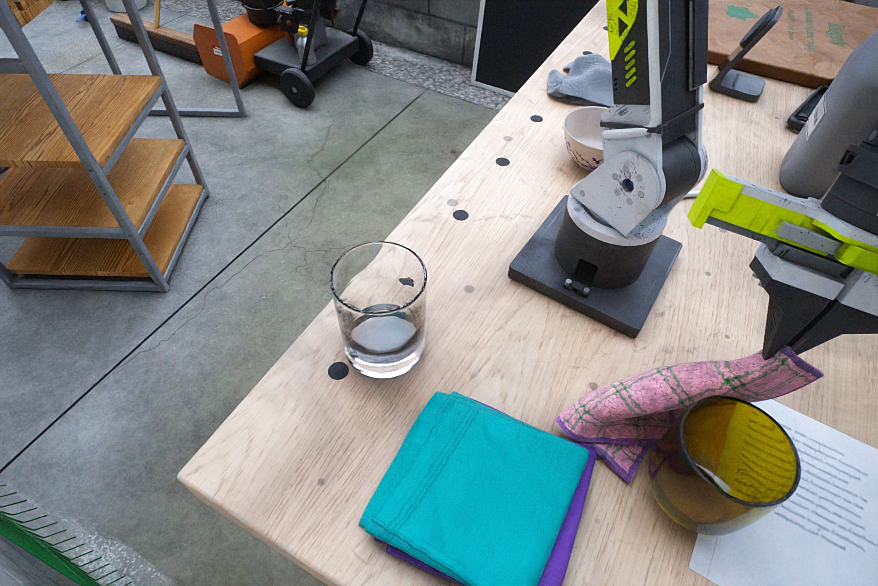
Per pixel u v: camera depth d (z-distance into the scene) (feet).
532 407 1.432
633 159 1.322
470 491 1.221
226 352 4.792
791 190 2.074
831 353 1.588
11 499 3.868
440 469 1.252
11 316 4.953
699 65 1.251
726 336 1.615
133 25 4.572
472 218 1.921
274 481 1.273
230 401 4.475
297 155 6.771
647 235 1.498
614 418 1.301
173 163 5.303
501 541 1.151
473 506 1.200
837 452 1.376
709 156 2.243
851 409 1.464
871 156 0.864
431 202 1.971
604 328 1.617
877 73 1.689
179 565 3.637
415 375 1.483
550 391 1.466
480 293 1.689
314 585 3.595
